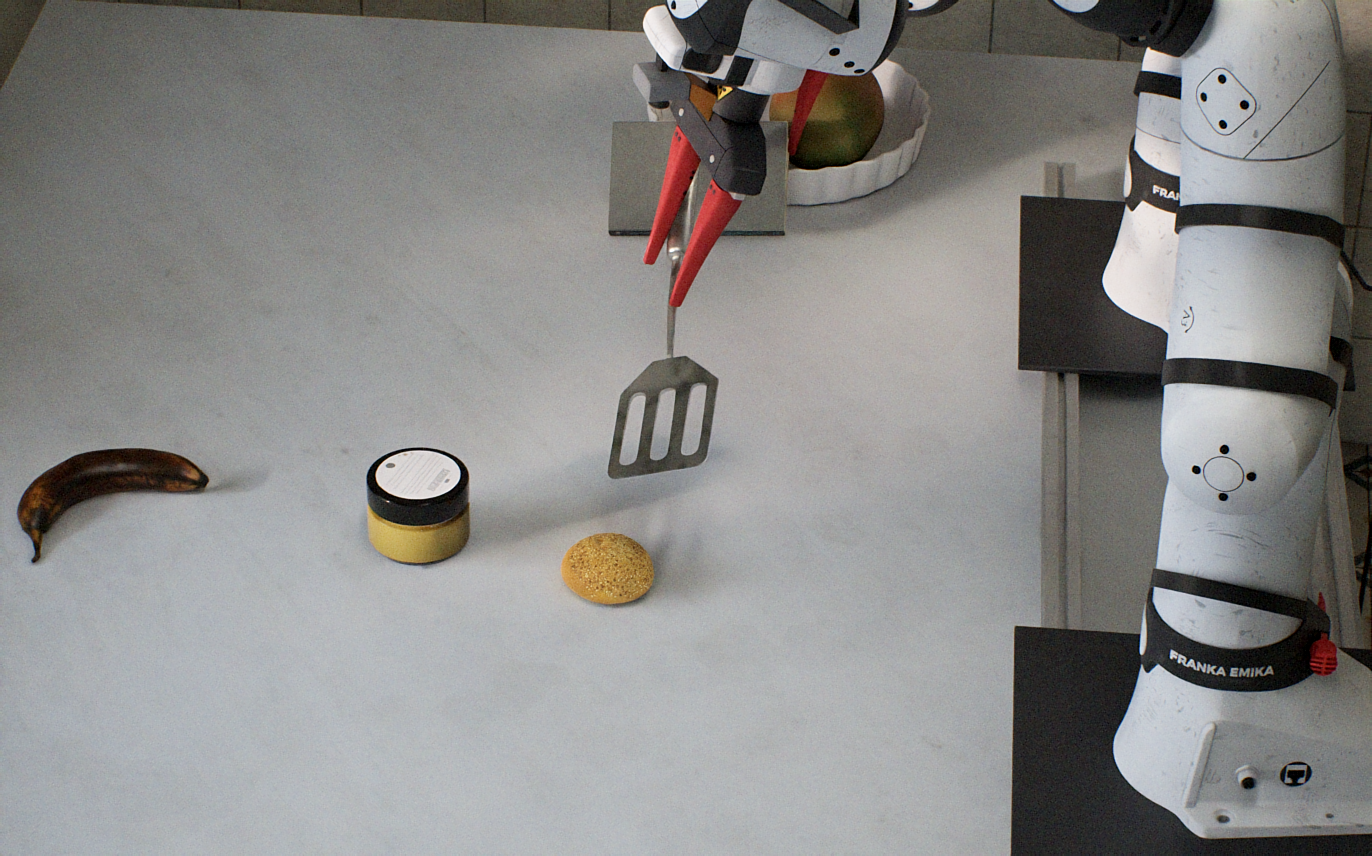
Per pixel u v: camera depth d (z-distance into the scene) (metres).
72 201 3.362
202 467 3.001
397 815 2.633
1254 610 2.508
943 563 2.908
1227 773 2.572
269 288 3.239
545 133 3.487
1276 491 2.371
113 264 3.269
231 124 3.490
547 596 2.860
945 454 3.039
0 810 2.627
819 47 2.641
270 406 3.080
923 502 2.979
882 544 2.928
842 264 3.293
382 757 2.688
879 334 3.195
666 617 2.840
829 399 3.106
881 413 3.089
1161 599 2.549
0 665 2.771
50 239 3.303
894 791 2.667
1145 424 3.083
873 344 3.181
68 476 2.935
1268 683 2.538
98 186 3.386
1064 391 3.077
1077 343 3.120
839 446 3.046
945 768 2.690
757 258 3.299
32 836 2.604
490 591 2.864
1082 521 2.961
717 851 2.606
